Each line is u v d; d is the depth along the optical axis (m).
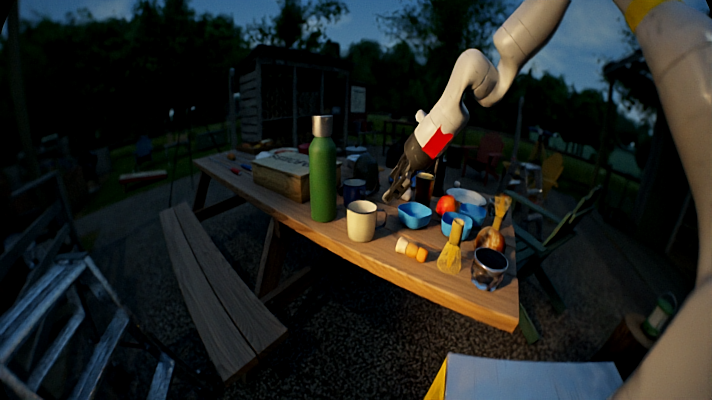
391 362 0.999
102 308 0.821
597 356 0.609
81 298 0.340
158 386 0.449
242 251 1.765
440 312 1.294
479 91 0.309
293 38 12.100
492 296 0.401
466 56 0.289
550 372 0.258
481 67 0.279
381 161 4.863
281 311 1.259
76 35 7.561
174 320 0.995
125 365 0.611
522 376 0.271
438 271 0.486
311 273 1.032
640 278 1.139
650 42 0.066
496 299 0.392
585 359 0.733
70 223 0.922
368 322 1.240
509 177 2.014
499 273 0.398
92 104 11.904
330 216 0.676
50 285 0.199
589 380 0.210
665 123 1.422
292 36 12.193
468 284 0.442
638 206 2.255
